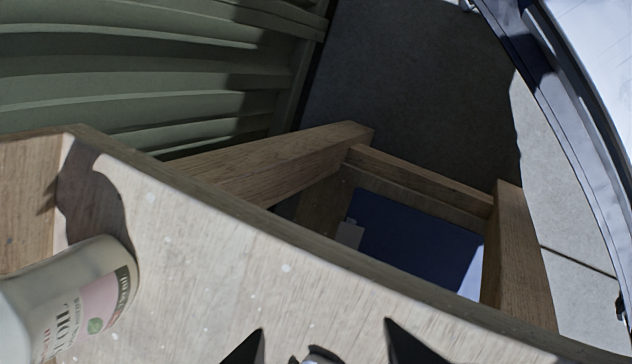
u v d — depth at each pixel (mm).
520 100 1010
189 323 341
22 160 322
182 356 351
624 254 772
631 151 275
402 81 1102
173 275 338
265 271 309
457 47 1042
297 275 301
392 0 1076
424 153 1112
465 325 267
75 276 295
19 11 397
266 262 307
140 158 359
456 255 898
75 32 497
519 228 699
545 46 717
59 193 372
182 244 330
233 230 312
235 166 573
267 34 952
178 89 706
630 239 763
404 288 288
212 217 316
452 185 927
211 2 674
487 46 1017
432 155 1106
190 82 728
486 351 264
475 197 892
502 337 261
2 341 220
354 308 290
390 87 1114
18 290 249
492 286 518
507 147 1039
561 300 1039
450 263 904
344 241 965
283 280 305
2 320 224
